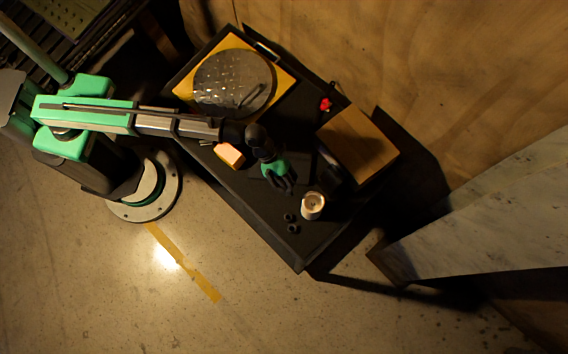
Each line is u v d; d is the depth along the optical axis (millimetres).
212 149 1630
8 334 2857
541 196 638
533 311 1484
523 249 798
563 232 667
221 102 1590
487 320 1761
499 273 1476
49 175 2843
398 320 1929
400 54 1029
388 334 1943
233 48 1587
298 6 1243
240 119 1567
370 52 1132
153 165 2400
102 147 2182
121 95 2683
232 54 1586
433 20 855
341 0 1049
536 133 872
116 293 2569
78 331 2647
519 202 693
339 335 2043
